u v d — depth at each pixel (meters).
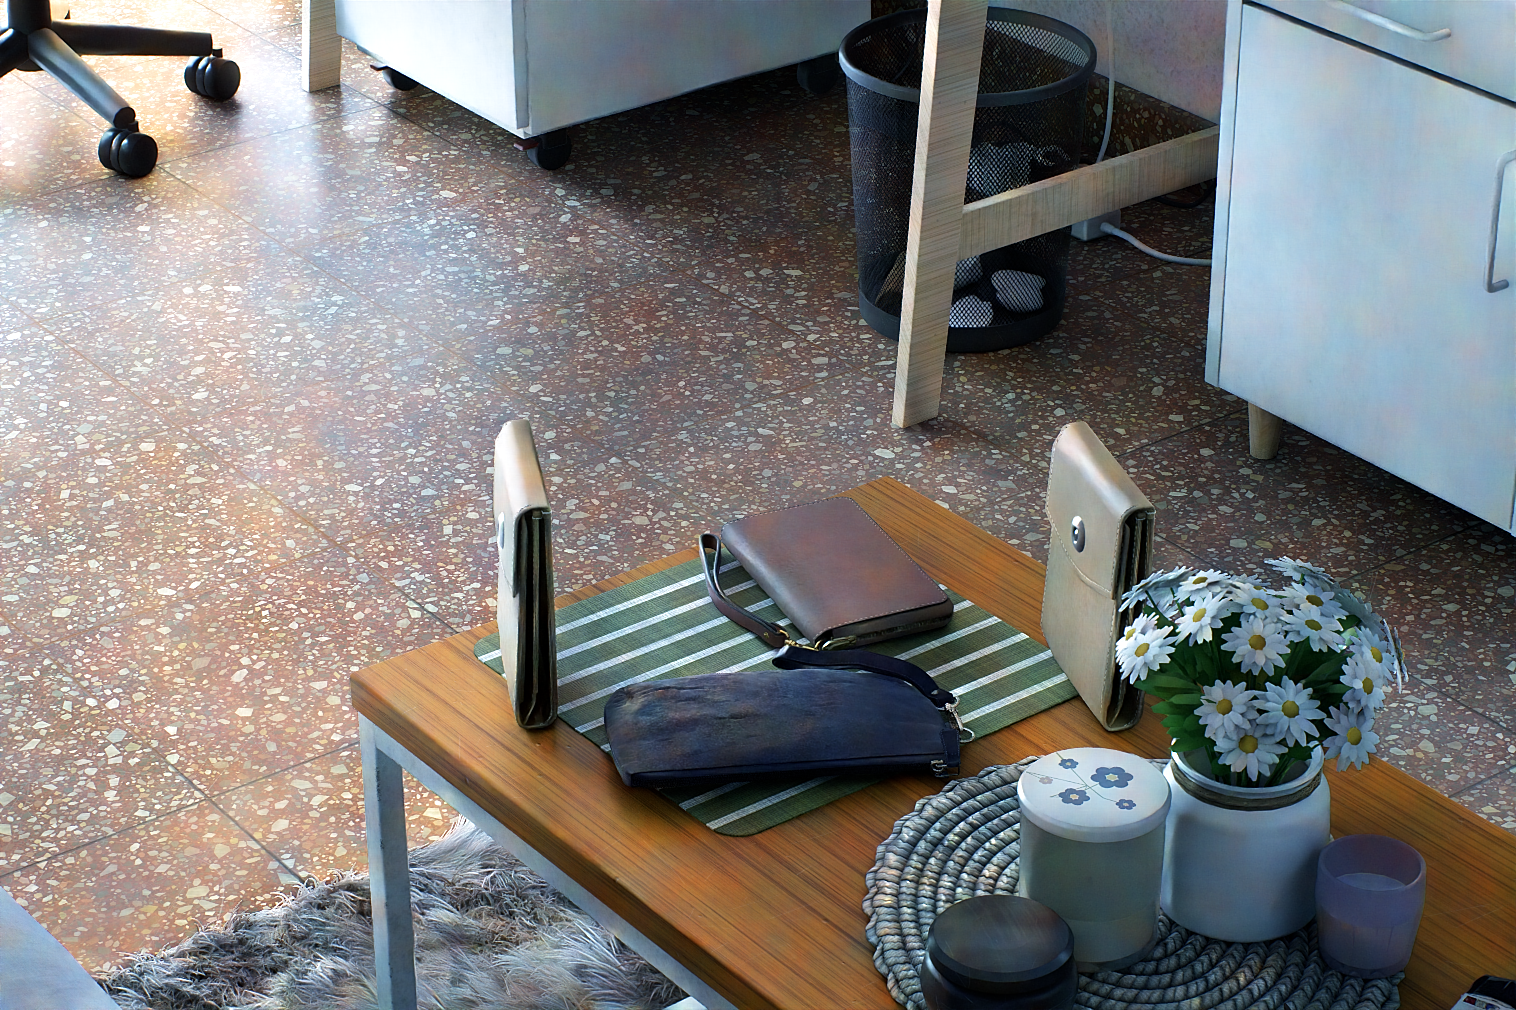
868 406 3.441
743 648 2.237
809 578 2.276
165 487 3.298
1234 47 3.157
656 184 3.943
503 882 2.634
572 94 3.916
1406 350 3.090
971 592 2.302
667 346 3.566
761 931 1.961
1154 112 3.918
